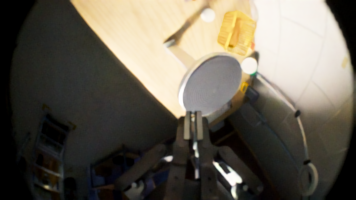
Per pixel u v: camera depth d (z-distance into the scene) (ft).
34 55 1.154
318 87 0.578
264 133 2.952
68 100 3.292
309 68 0.647
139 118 5.773
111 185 5.117
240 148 5.867
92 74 3.260
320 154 0.553
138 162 0.257
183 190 0.206
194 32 1.112
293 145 1.484
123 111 5.043
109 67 3.426
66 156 5.539
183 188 0.210
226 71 0.489
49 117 3.041
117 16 0.713
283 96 1.469
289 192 1.619
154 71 1.294
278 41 0.977
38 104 2.260
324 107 0.516
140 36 0.952
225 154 0.267
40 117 2.617
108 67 3.408
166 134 7.854
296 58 0.813
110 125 5.309
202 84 0.491
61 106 3.221
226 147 0.283
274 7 0.631
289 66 1.023
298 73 0.896
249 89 1.983
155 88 1.468
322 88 0.504
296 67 0.888
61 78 2.587
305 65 0.701
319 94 0.585
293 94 1.173
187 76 0.442
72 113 3.765
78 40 2.208
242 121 4.743
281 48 1.000
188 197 0.192
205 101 0.583
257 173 4.439
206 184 0.200
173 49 0.989
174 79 1.481
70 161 6.221
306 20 0.323
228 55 0.432
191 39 1.165
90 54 2.766
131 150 7.863
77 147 5.391
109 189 6.111
